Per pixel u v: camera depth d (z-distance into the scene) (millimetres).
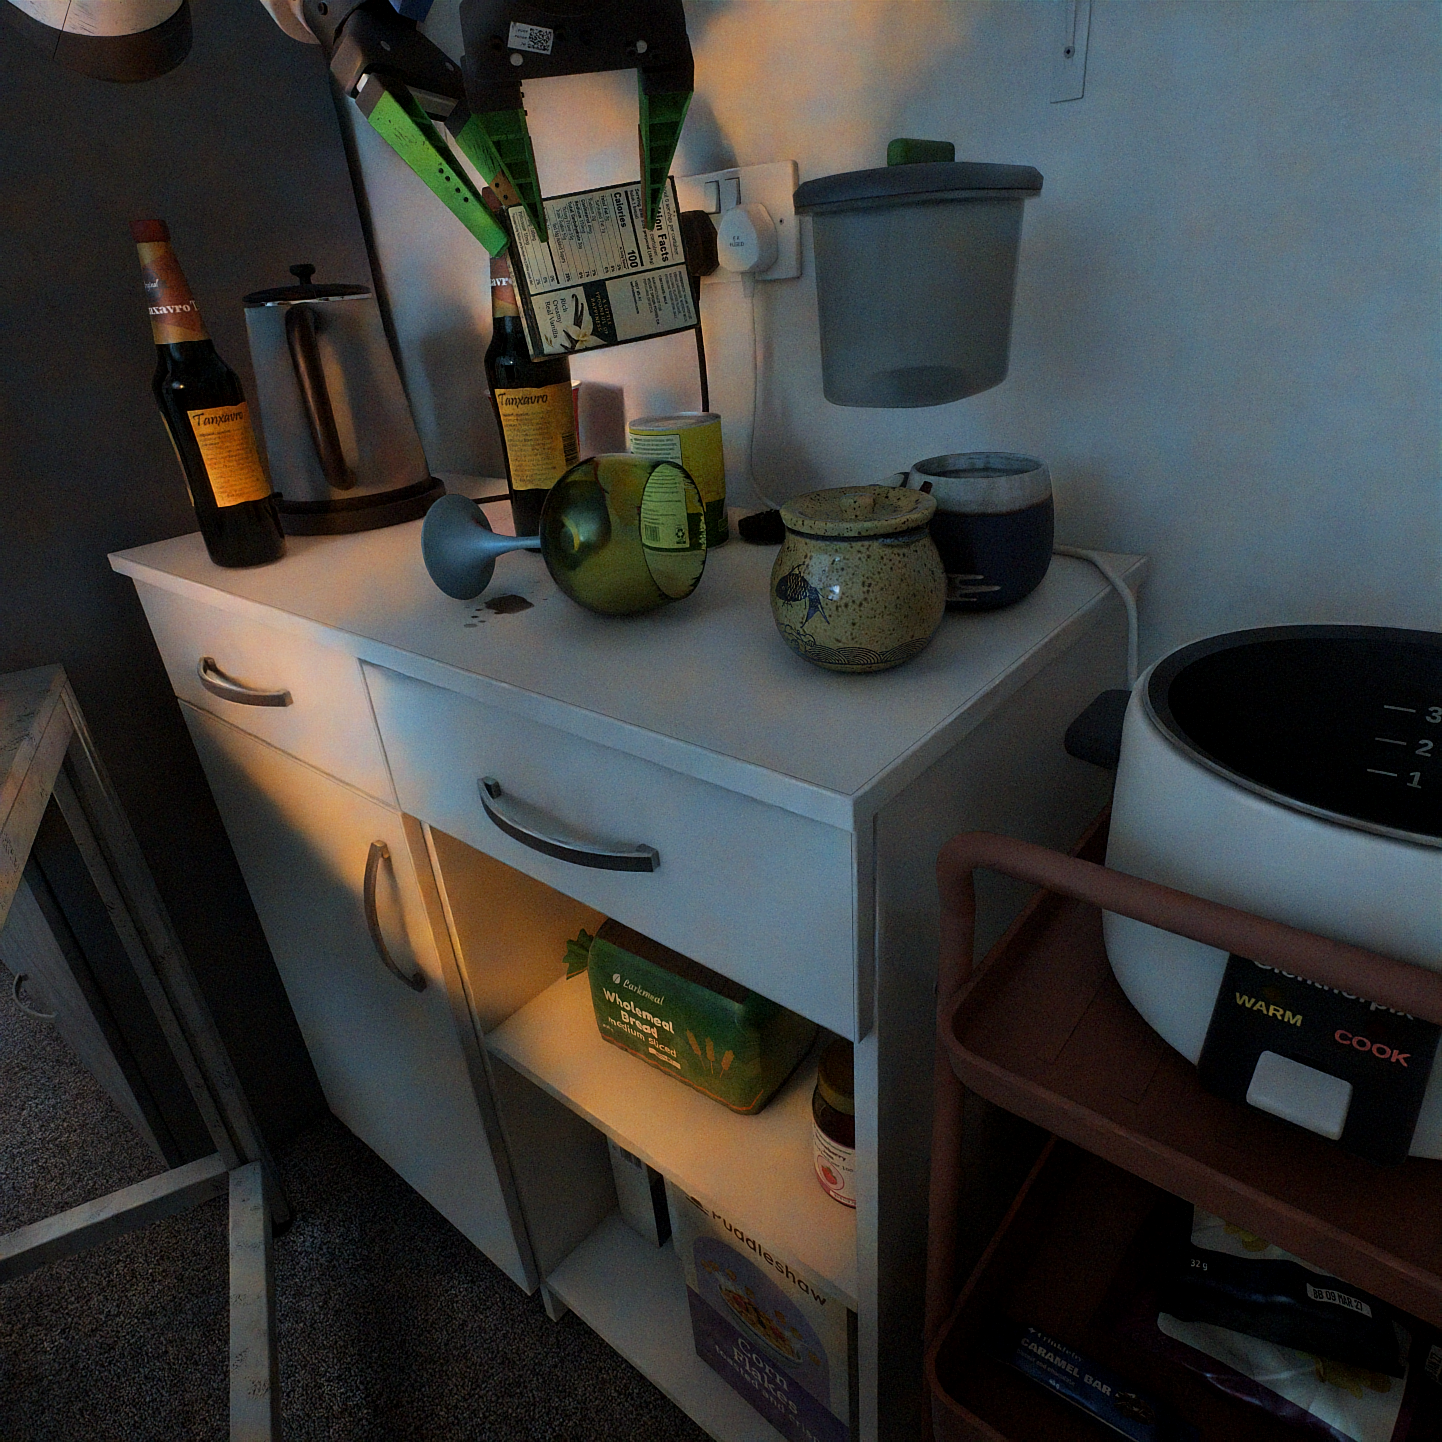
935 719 466
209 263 984
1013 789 575
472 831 673
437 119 594
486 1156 933
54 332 896
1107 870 358
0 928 585
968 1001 436
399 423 933
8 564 911
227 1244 1182
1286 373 593
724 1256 806
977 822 540
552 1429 964
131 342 947
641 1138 746
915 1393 727
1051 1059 425
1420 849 303
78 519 947
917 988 528
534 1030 862
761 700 501
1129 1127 390
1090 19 586
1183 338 622
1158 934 394
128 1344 1077
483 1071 885
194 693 952
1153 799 382
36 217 866
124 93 895
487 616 661
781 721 477
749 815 470
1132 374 650
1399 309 546
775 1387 837
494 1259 1054
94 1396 1028
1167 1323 589
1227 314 601
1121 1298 618
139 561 883
